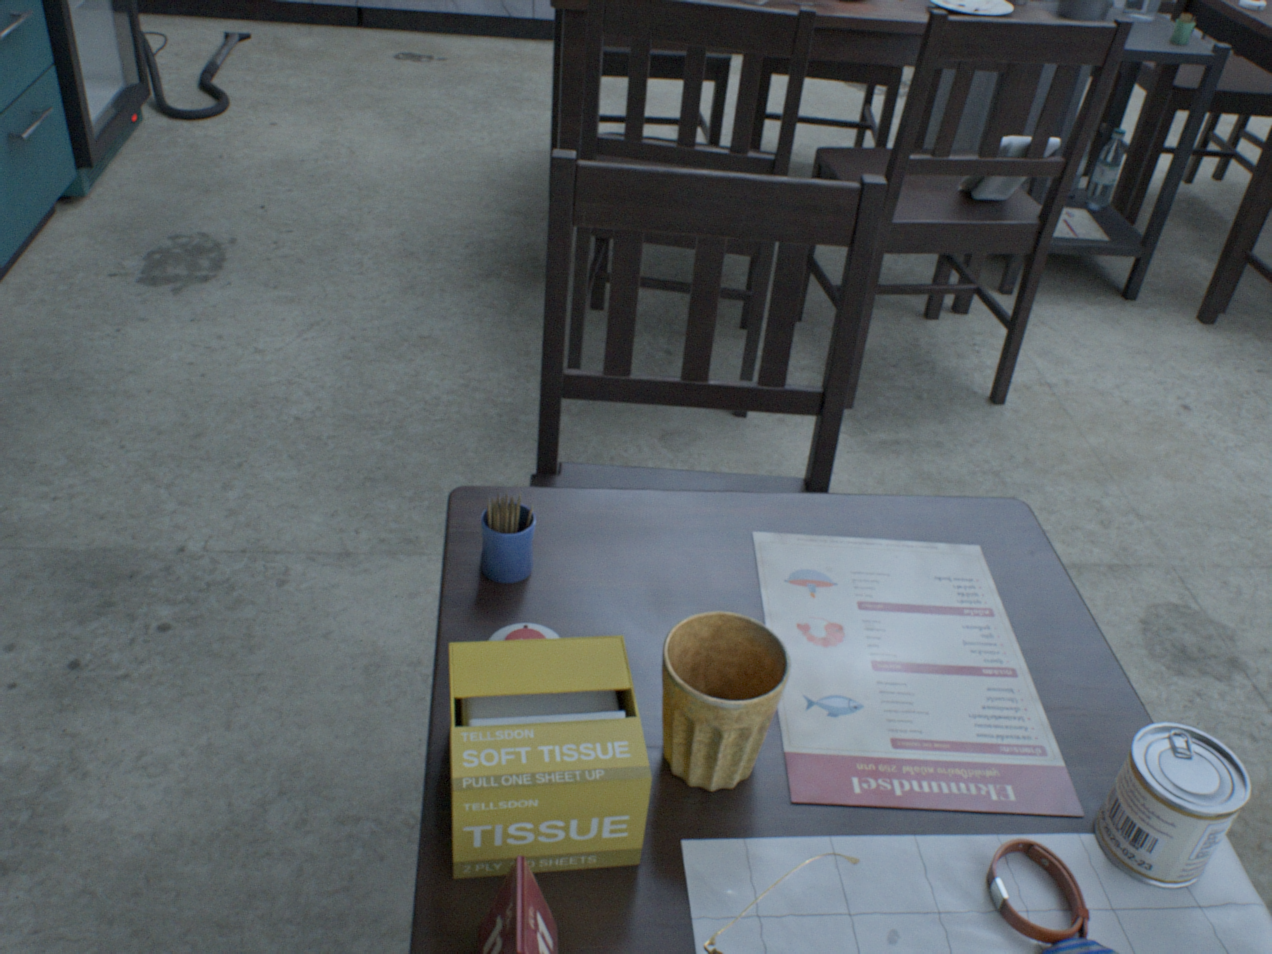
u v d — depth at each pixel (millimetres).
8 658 1832
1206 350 3056
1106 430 2684
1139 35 2955
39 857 1554
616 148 2284
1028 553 1056
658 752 830
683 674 817
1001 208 2534
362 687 1847
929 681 911
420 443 2402
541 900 686
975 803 816
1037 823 808
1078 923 729
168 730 1744
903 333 2984
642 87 2200
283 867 1574
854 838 783
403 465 2335
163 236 3059
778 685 756
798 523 1062
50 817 1605
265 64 4248
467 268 3064
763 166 2272
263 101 3937
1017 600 1001
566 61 2618
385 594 2026
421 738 1775
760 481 1626
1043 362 2924
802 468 2451
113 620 1918
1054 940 725
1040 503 2424
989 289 3241
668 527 1040
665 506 1065
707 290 1488
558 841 726
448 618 921
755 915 729
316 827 1630
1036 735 873
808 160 3938
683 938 713
